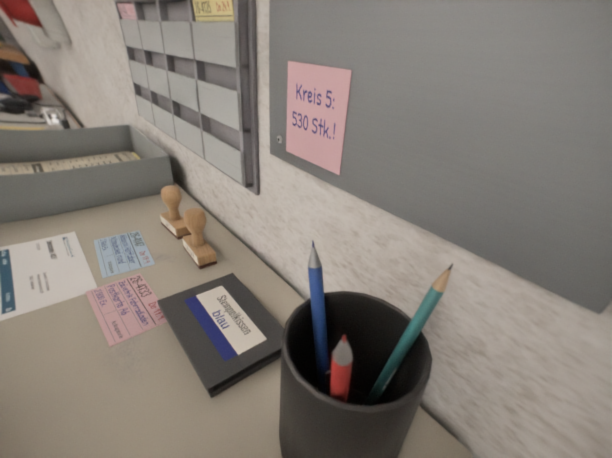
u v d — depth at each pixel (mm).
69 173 466
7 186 434
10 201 442
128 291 348
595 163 141
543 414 195
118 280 362
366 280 286
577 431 185
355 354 245
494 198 177
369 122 229
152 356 281
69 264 381
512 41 151
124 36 597
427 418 250
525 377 197
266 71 317
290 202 348
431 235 222
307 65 260
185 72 454
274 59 292
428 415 252
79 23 942
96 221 471
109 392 250
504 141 165
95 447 219
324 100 256
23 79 1957
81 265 381
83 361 272
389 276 263
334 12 226
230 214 486
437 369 251
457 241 201
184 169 592
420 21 182
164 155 560
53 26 1107
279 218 376
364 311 222
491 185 177
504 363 205
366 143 236
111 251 409
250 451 221
